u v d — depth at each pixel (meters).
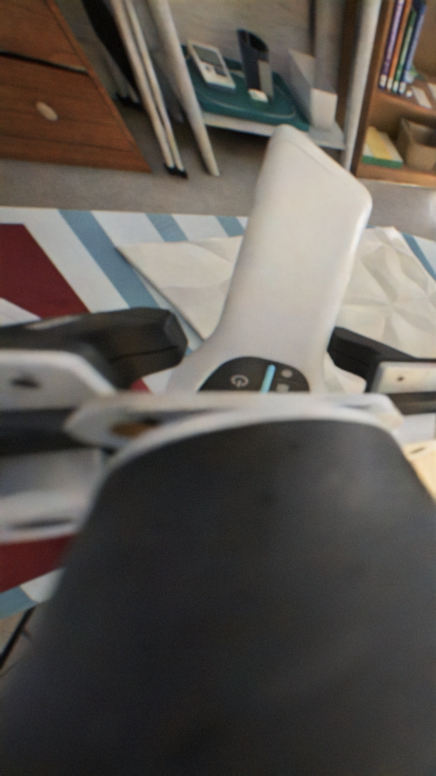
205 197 0.988
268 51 0.852
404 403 0.074
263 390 0.099
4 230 0.147
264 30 0.895
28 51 0.607
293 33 0.925
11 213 0.150
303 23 0.911
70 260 0.158
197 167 0.995
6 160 0.762
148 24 0.803
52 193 0.794
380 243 0.264
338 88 1.103
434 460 1.222
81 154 0.810
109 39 0.697
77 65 0.649
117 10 0.592
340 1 0.893
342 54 1.004
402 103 1.070
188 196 0.962
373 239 0.260
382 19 0.831
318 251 0.094
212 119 0.860
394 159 1.316
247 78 0.900
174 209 0.934
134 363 0.075
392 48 0.911
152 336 0.075
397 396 0.076
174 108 0.958
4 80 0.633
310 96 0.936
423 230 1.474
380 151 1.278
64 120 0.729
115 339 0.067
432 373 0.076
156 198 0.915
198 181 0.988
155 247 0.176
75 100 0.702
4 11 0.552
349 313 0.234
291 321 0.095
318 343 0.104
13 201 0.753
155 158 0.937
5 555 0.127
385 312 0.251
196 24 0.834
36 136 0.739
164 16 0.636
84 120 0.742
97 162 0.841
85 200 0.826
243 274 0.084
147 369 0.079
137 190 0.894
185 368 0.087
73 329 0.060
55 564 0.133
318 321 0.101
